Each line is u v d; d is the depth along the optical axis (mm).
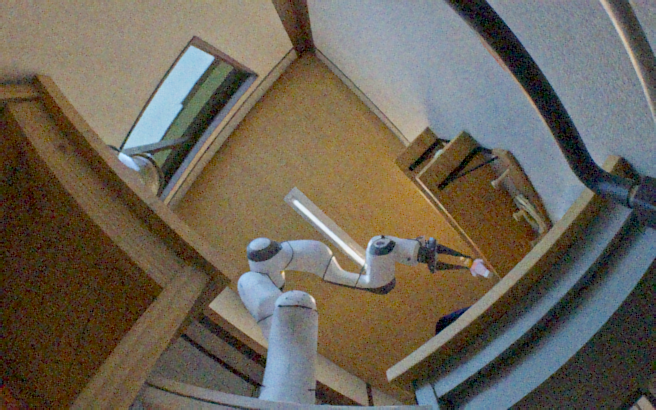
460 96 652
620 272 232
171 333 287
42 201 387
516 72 188
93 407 154
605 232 267
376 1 572
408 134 1660
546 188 589
